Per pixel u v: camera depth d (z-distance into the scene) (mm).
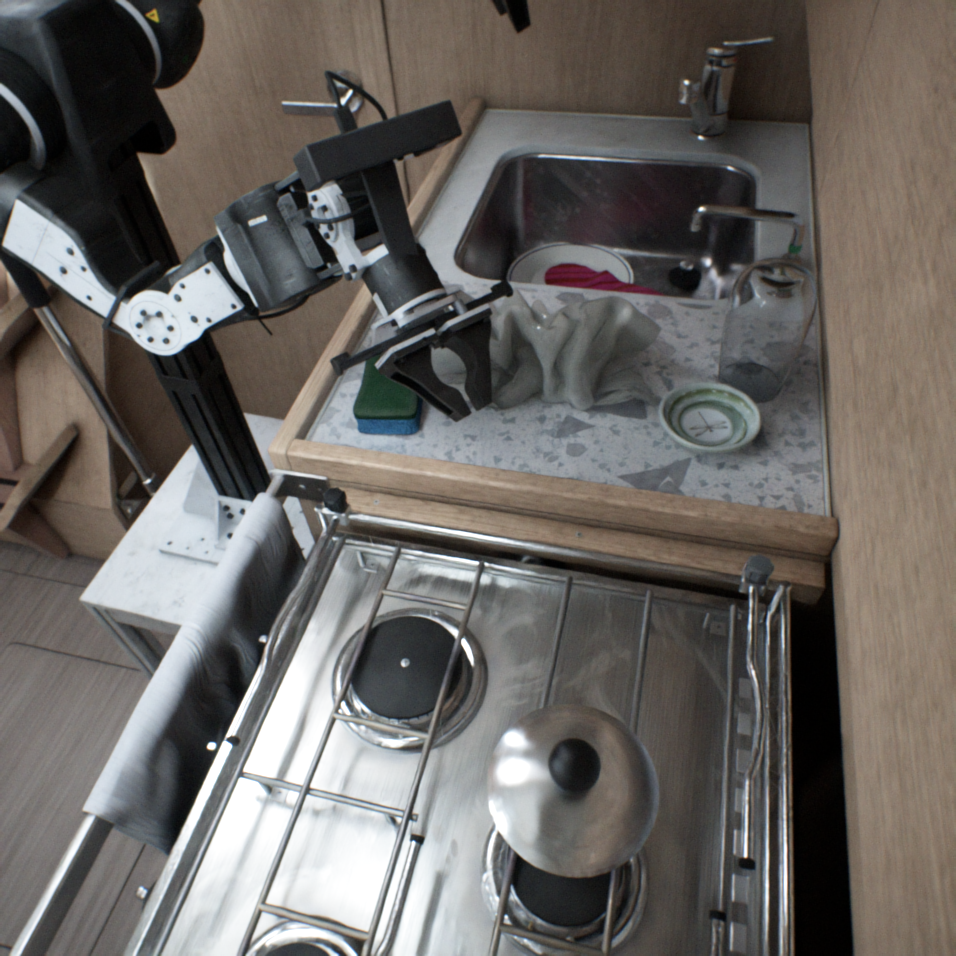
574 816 390
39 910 516
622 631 668
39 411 1593
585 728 422
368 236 615
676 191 1162
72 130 707
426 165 1364
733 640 617
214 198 1533
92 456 1590
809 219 988
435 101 1272
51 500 1649
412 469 717
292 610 682
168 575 1207
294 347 1804
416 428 769
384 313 616
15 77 663
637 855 540
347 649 661
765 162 1091
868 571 312
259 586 733
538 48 1170
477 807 578
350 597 708
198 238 1623
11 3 684
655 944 513
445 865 553
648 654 652
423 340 600
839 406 401
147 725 596
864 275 391
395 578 719
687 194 1161
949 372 259
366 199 595
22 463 1635
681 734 605
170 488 1329
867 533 321
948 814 211
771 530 654
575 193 1203
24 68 673
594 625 674
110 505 1612
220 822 582
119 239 695
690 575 639
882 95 412
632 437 752
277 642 662
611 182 1177
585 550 658
